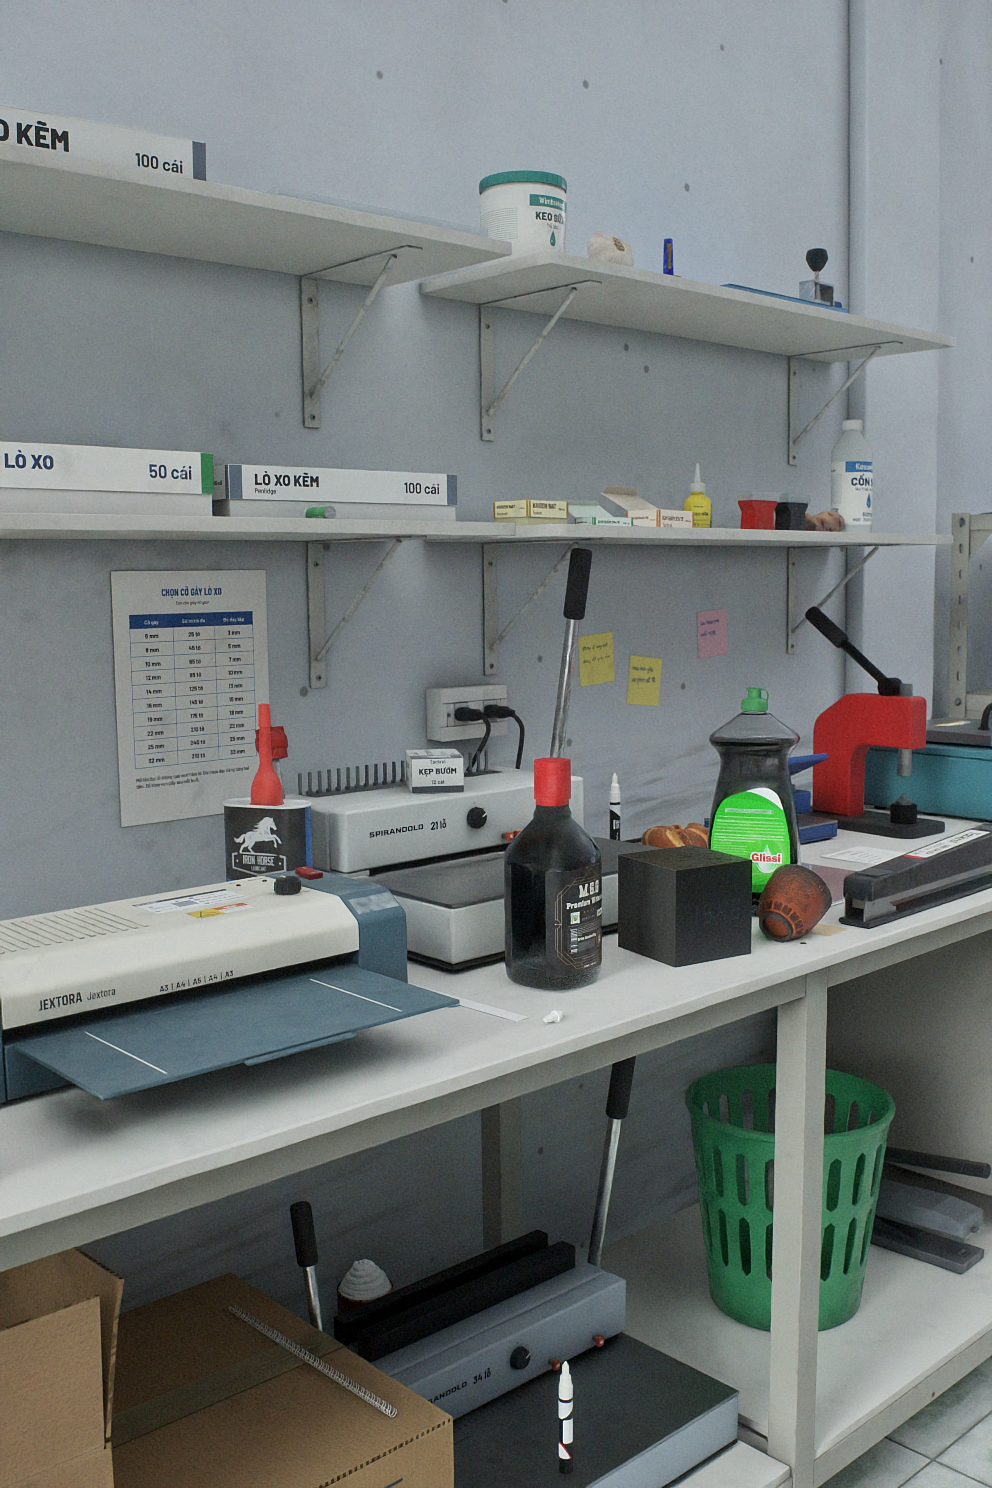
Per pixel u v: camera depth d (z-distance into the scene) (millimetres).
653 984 1408
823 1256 2072
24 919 1242
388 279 1783
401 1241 1990
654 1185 2363
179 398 1653
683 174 2217
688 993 1376
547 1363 1670
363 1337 1573
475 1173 2078
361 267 1711
